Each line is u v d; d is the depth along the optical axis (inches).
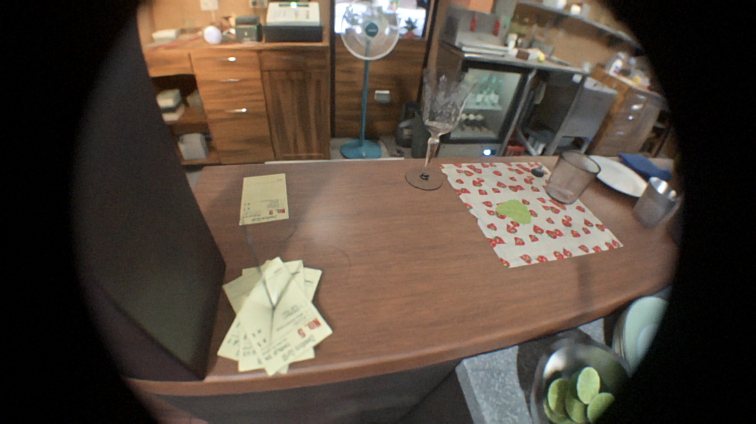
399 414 24.43
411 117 94.72
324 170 21.08
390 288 13.77
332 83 88.65
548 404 10.89
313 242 15.58
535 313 13.25
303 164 21.44
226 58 58.71
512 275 15.01
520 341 13.81
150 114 7.45
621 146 106.59
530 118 110.96
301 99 70.47
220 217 16.36
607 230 18.63
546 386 12.29
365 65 76.41
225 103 66.71
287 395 12.49
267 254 14.65
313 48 62.02
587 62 96.43
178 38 65.03
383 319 12.50
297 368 10.53
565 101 92.01
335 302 12.93
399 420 27.77
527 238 17.31
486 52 72.45
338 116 97.24
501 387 12.33
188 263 9.56
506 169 23.60
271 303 11.30
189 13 66.34
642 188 22.90
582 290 14.48
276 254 14.71
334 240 15.84
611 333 14.61
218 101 65.96
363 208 18.16
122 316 5.74
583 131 97.12
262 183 19.14
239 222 16.21
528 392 12.15
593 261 16.23
